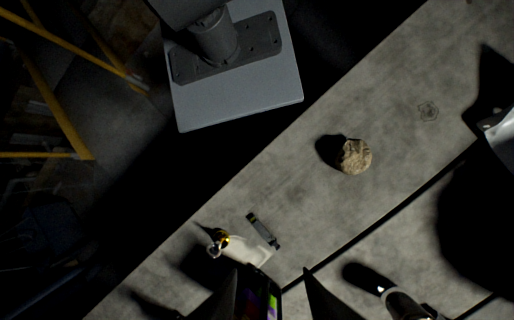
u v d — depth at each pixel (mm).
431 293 193
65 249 1120
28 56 1298
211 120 222
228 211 241
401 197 196
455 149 180
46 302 935
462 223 183
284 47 198
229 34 167
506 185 170
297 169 219
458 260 185
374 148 199
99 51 1163
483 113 171
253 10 203
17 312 661
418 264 195
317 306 75
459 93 176
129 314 293
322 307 68
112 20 1505
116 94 1147
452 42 173
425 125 186
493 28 162
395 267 201
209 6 113
